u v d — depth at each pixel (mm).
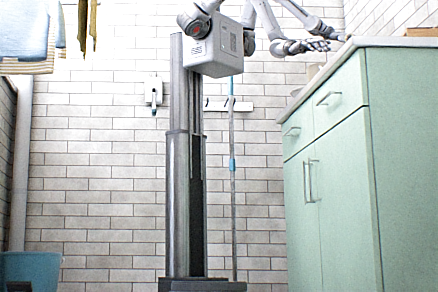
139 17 3799
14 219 3414
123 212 3527
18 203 3433
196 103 3132
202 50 2983
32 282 2760
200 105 3138
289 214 2968
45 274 2809
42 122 3635
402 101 2038
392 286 1903
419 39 2077
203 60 2972
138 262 3467
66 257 3463
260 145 3635
